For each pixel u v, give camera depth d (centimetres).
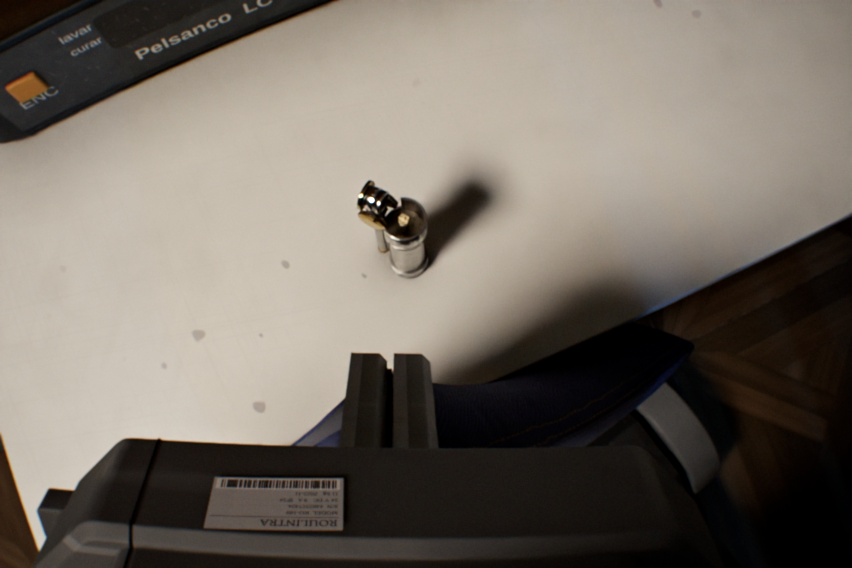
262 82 34.8
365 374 17.5
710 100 33.9
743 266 32.2
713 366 102.3
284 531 10.6
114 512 10.7
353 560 10.5
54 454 31.5
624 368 32.2
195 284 32.9
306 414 31.6
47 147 34.7
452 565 10.4
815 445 99.2
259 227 33.3
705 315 103.9
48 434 31.7
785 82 34.1
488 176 33.5
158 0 29.4
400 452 12.4
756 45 34.5
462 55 34.8
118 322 32.7
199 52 34.5
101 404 31.9
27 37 27.6
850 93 33.9
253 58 35.1
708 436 81.7
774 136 33.5
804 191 32.8
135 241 33.4
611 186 33.2
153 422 31.7
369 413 15.8
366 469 12.0
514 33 34.9
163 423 31.7
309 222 33.3
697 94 34.0
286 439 31.4
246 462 12.0
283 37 35.3
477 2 35.4
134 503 10.9
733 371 102.0
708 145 33.5
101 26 29.2
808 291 104.0
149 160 34.2
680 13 35.0
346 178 33.7
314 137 34.1
